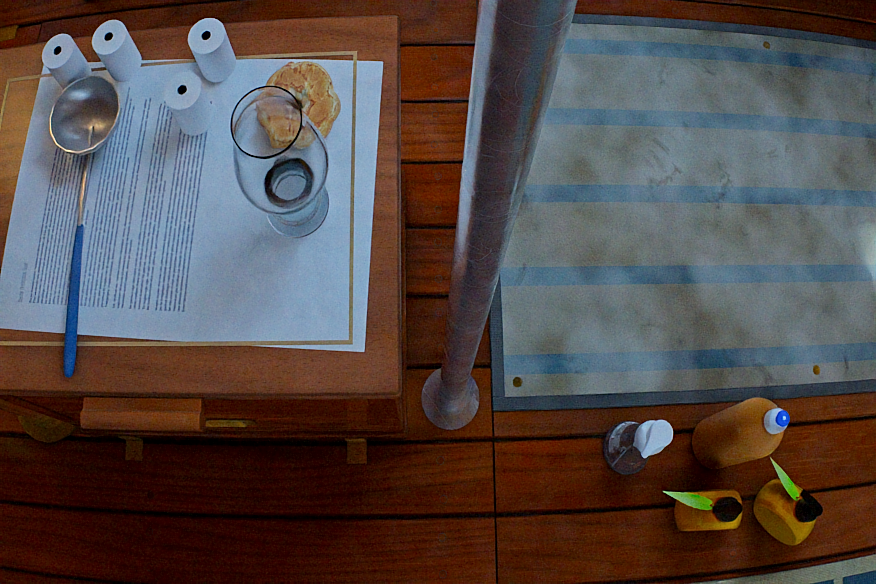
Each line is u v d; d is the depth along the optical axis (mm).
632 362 1254
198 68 849
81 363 766
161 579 1162
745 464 1218
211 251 797
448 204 1320
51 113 800
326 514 1195
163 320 778
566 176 1331
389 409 957
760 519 1174
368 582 1169
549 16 282
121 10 1421
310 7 1413
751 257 1301
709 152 1348
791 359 1257
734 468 1216
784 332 1269
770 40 1412
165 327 777
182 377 765
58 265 791
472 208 470
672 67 1389
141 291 785
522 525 1193
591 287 1284
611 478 1212
